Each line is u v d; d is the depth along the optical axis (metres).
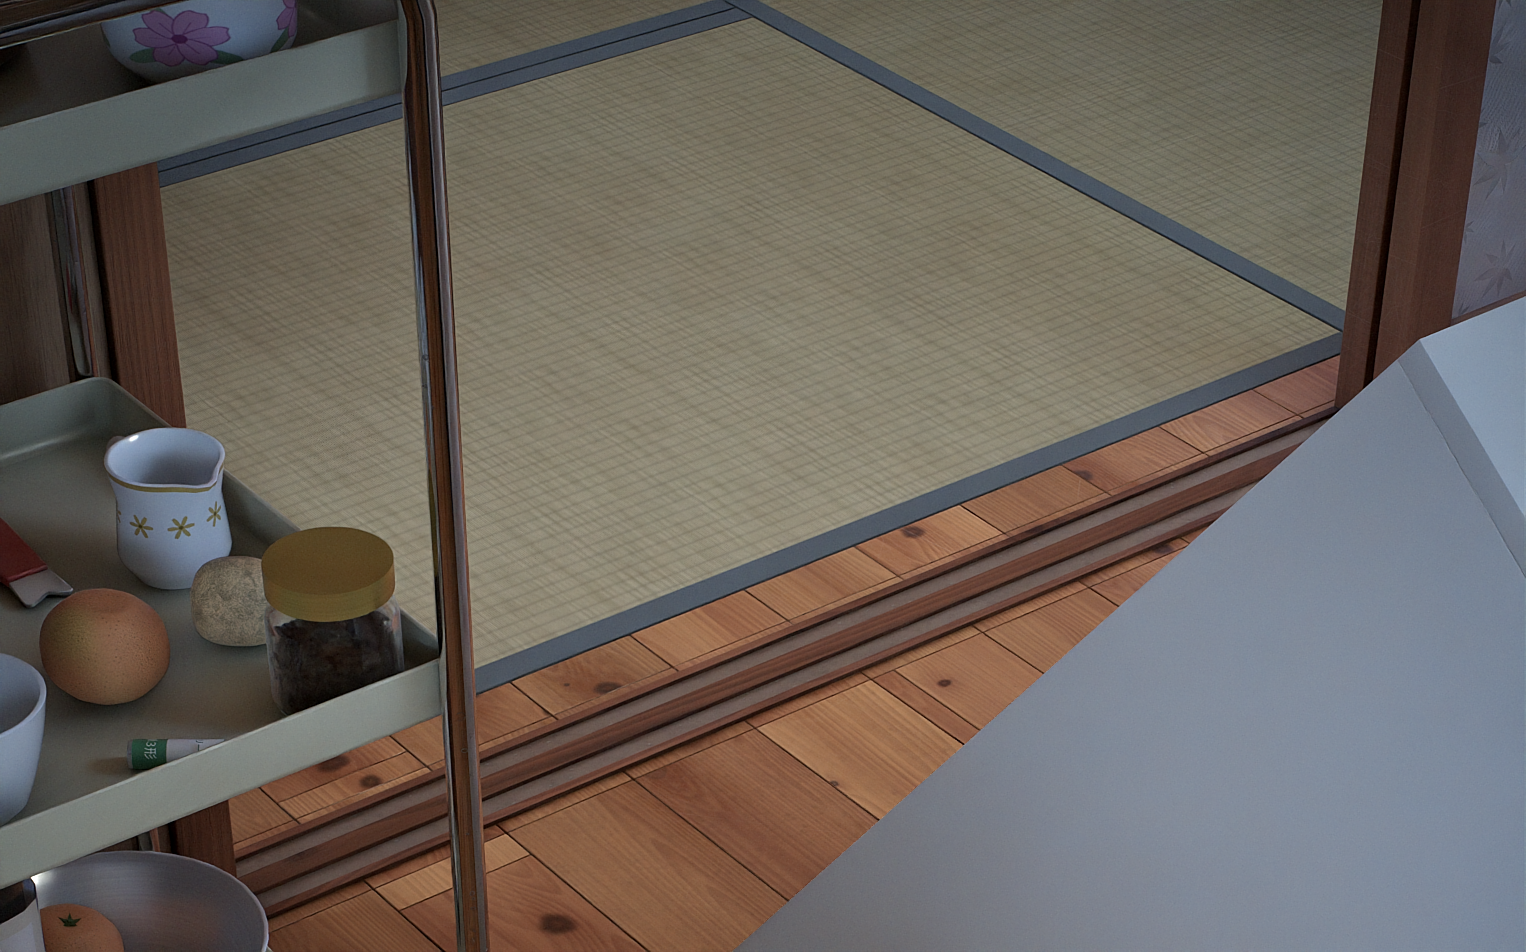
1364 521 1.255
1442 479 1.215
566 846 2.330
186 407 2.798
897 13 3.482
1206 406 2.846
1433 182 2.661
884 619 2.562
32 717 1.573
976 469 2.751
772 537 2.659
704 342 2.910
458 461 1.599
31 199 1.861
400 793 2.370
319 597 1.628
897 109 3.297
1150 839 1.432
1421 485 1.224
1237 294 3.007
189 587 1.781
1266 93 3.350
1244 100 3.335
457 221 3.080
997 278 3.019
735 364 2.881
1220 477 2.744
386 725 1.676
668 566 2.621
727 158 3.200
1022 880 1.518
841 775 2.406
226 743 1.616
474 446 2.759
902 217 3.111
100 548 1.812
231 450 2.744
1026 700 1.464
